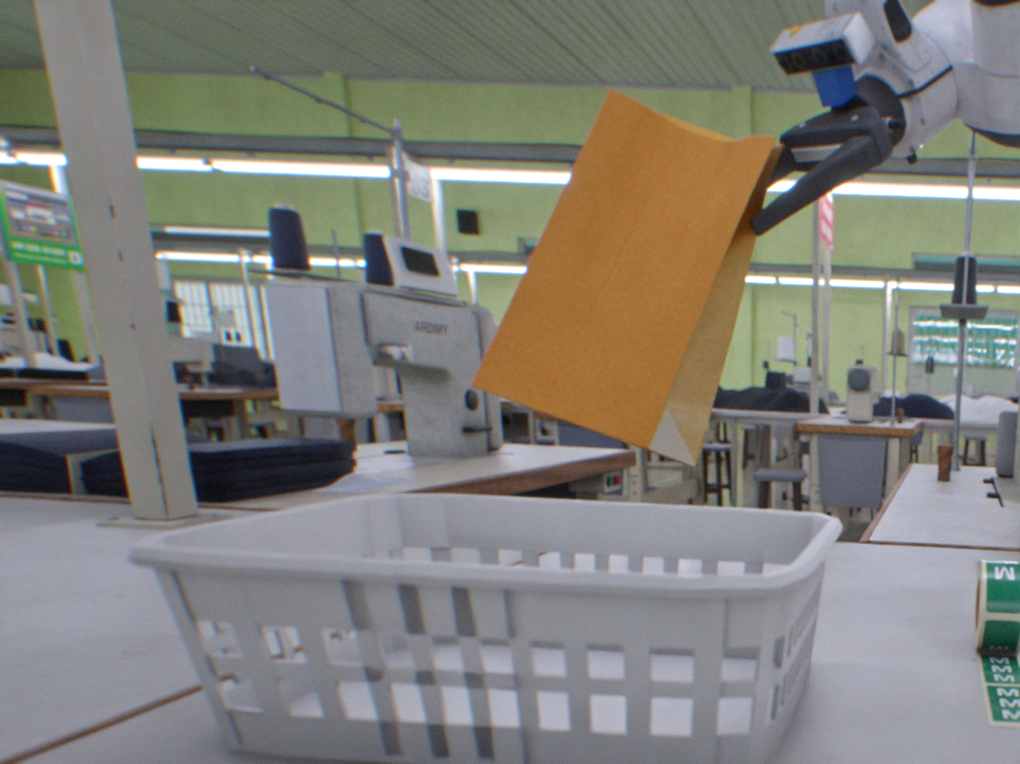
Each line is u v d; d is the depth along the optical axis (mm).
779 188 5083
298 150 5110
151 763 386
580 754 392
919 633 645
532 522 551
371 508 528
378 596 367
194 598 374
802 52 685
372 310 1462
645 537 550
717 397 5310
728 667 541
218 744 408
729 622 369
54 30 803
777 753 426
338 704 387
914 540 1039
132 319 868
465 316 1736
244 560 357
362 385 1443
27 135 5171
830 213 5212
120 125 845
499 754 394
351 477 1300
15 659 506
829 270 5343
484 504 550
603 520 550
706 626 367
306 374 1395
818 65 689
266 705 389
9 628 562
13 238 5187
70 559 754
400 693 473
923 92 721
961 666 572
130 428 896
